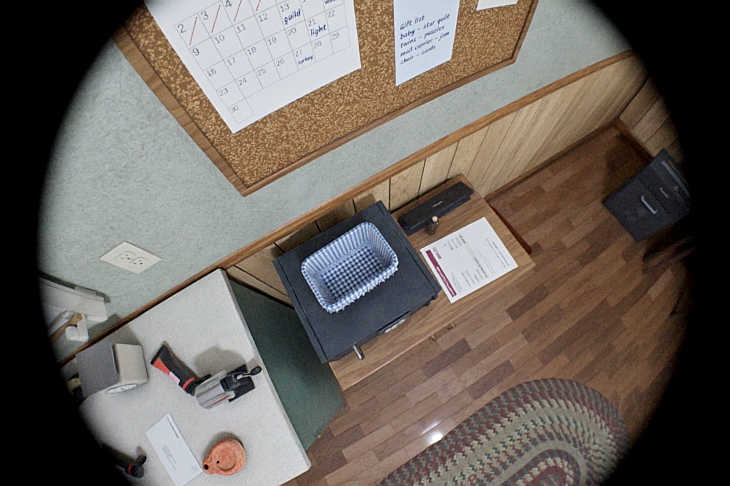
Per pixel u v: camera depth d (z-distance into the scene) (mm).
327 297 736
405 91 603
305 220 826
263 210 705
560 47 765
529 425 1353
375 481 1319
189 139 442
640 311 1493
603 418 1325
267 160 562
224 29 328
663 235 1631
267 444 622
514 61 691
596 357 1436
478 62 638
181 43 313
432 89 641
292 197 724
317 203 808
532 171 1775
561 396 1385
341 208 905
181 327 723
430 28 490
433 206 1045
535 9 557
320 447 1385
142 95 345
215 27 320
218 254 754
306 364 1108
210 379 596
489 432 1358
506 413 1381
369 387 1470
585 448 1285
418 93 629
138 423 644
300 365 1029
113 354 613
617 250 1623
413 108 655
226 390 589
